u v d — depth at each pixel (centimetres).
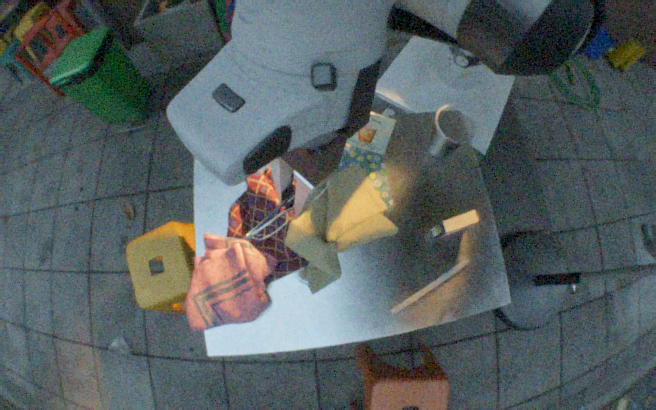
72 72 81.7
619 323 101.3
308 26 10.1
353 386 101.2
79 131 133.6
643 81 149.0
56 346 100.5
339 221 59.8
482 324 106.3
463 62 69.3
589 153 126.7
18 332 100.0
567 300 107.0
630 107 138.5
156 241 83.1
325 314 57.0
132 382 99.1
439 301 57.3
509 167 123.8
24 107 145.8
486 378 100.1
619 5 107.4
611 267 109.7
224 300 54.1
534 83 138.1
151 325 106.6
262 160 14.4
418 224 61.5
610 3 110.1
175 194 121.9
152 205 120.7
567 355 99.9
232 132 12.9
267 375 102.5
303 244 53.7
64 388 94.2
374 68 13.7
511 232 115.9
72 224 118.5
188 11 110.8
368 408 72.1
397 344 105.4
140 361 102.1
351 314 56.9
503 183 121.7
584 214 117.5
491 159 124.8
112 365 100.6
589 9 7.9
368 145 62.7
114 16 121.9
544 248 106.7
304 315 56.9
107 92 102.5
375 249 60.2
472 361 102.4
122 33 137.0
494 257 59.4
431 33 17.2
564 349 100.9
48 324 103.6
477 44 12.8
